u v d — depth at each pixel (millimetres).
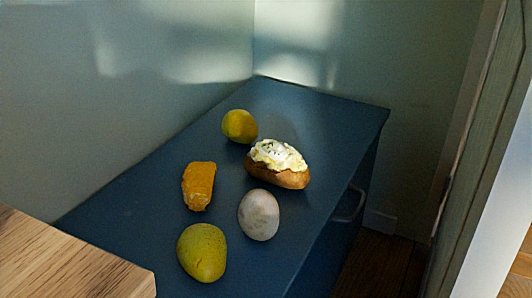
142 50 920
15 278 308
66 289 303
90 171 877
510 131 370
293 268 704
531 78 332
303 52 1314
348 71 1280
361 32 1213
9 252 328
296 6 1260
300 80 1360
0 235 342
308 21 1264
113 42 840
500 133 438
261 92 1243
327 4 1219
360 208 846
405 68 1205
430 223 1389
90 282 310
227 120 981
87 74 803
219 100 1272
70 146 812
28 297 295
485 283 431
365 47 1227
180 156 954
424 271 1294
